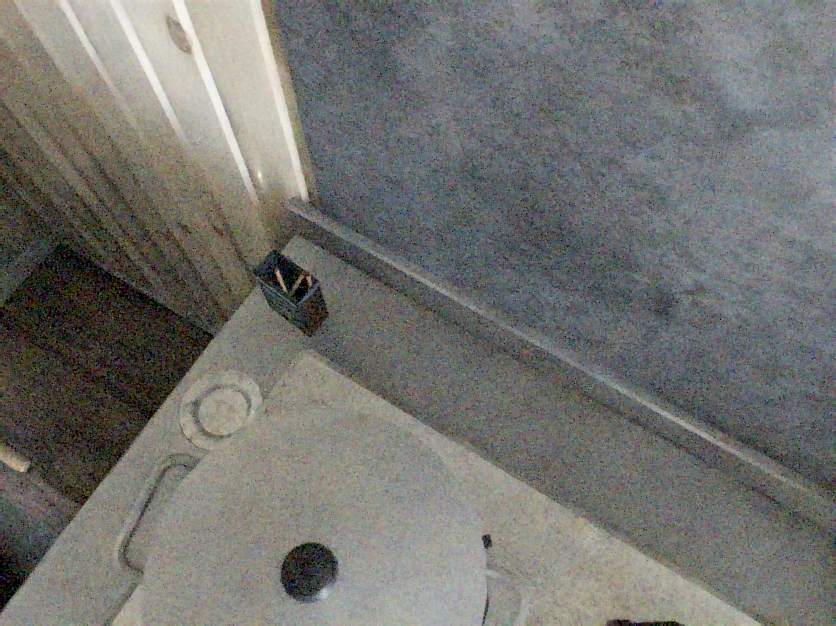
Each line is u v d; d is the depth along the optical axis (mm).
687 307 492
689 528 653
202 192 870
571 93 382
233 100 618
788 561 643
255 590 405
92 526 643
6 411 1595
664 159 385
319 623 398
